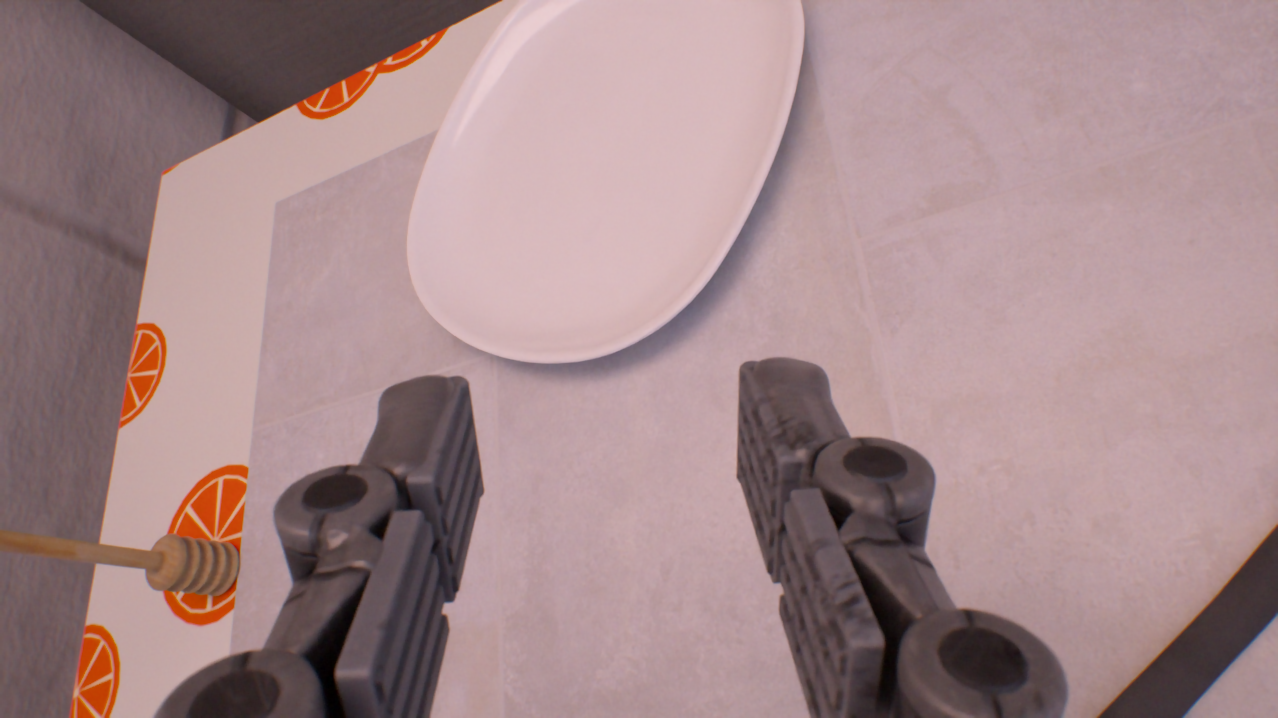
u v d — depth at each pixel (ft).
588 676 0.814
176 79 1.911
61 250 1.573
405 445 0.383
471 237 1.058
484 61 1.117
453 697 0.874
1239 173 0.700
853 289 0.822
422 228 1.070
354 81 1.318
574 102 1.055
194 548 1.034
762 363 0.437
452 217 1.077
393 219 1.165
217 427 1.193
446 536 0.387
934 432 0.742
